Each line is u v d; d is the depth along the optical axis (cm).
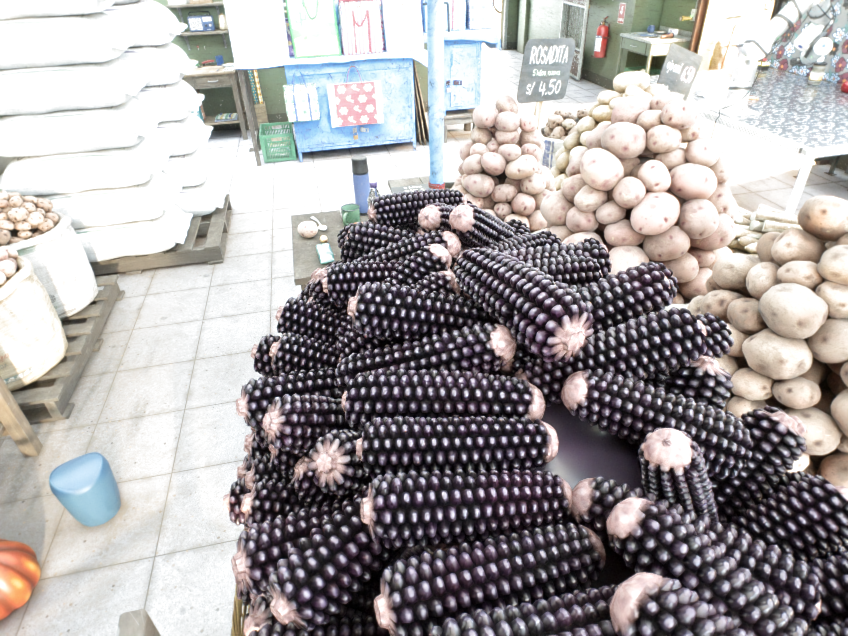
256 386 42.9
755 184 483.1
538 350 34.9
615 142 110.8
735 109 341.3
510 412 34.4
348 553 30.6
